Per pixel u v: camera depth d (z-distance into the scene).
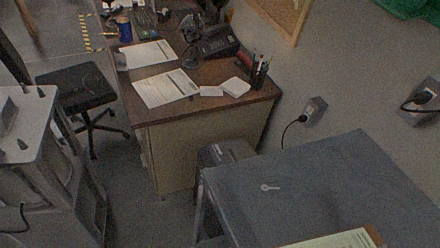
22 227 1.237
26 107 0.962
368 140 0.825
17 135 0.884
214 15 1.588
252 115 1.280
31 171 0.888
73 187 1.197
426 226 0.663
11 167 0.836
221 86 1.185
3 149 0.848
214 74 1.258
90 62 1.780
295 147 0.803
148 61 1.307
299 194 0.709
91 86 1.637
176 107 1.123
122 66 1.239
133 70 1.265
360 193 0.714
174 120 1.115
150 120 1.076
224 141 1.291
